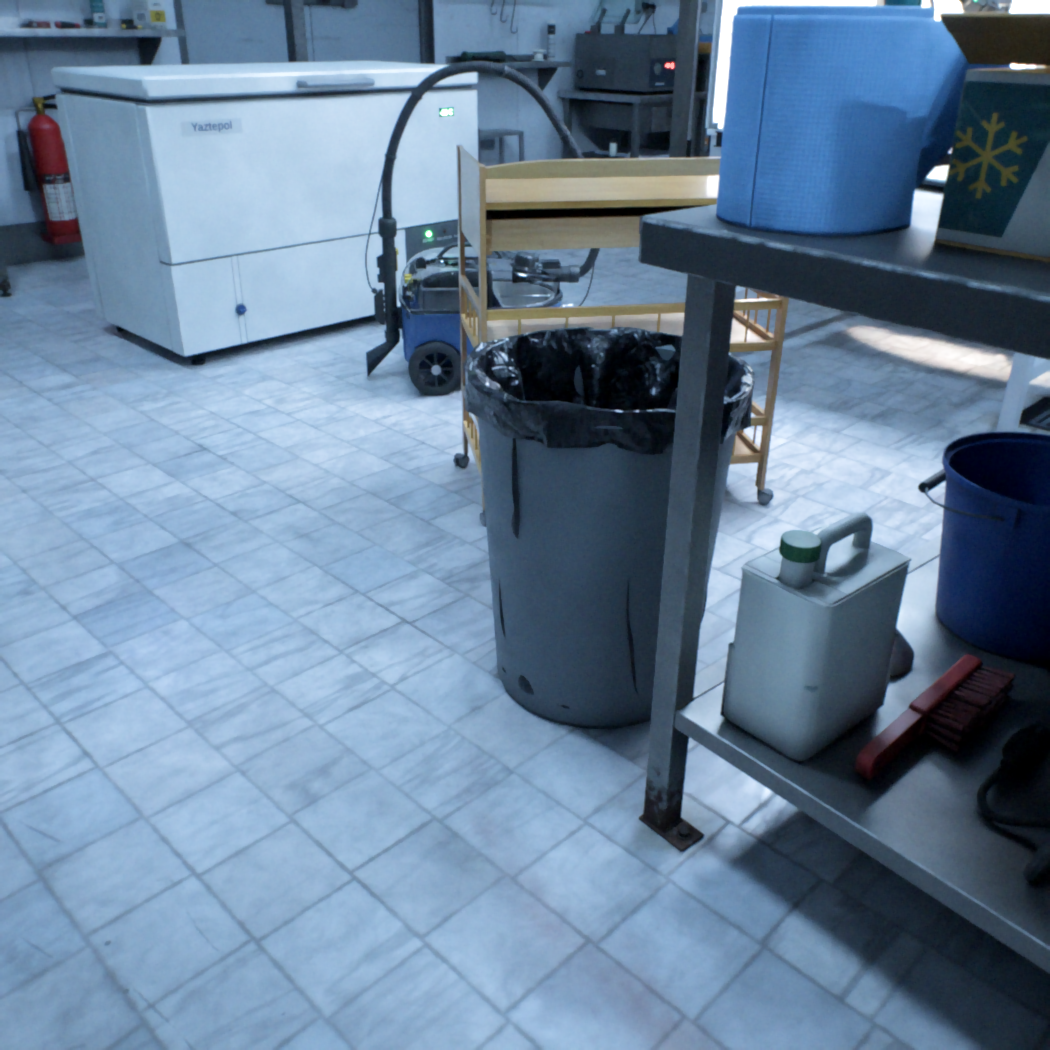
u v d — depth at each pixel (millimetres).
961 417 2934
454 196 3790
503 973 1208
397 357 3401
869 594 1176
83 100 3161
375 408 2954
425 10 5741
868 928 1274
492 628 1892
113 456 2612
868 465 2609
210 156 3066
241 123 3101
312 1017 1153
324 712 1659
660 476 1398
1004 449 1535
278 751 1569
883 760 1202
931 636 1483
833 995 1186
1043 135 845
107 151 3153
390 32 5647
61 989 1183
